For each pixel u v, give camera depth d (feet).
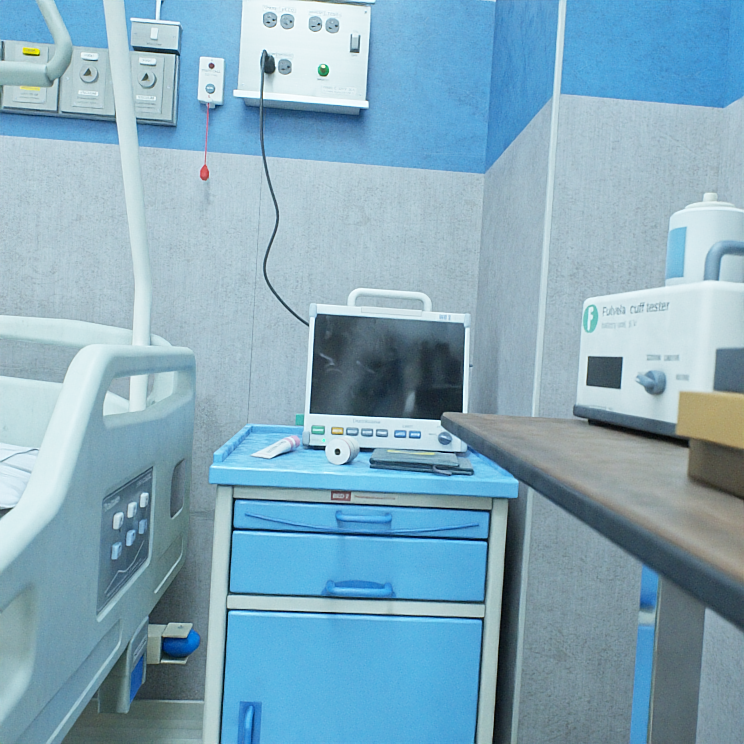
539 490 1.528
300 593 3.750
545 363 3.863
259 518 3.718
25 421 4.585
